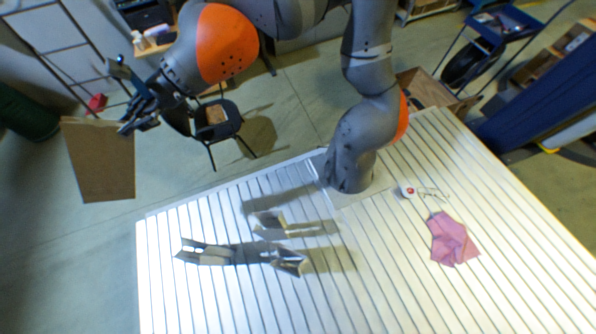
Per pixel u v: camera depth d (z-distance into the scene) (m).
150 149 2.301
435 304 0.757
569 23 2.734
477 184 0.944
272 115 2.386
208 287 0.839
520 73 2.189
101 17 2.113
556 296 0.737
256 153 2.172
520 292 0.752
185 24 0.382
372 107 0.608
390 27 0.492
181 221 0.971
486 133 1.949
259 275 0.845
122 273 1.739
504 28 1.575
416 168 1.001
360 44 0.504
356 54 0.522
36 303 1.680
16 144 2.495
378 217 0.912
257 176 1.050
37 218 2.027
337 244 0.875
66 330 1.579
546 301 0.733
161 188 2.072
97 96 2.642
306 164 1.060
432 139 1.066
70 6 1.963
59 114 2.602
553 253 0.798
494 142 1.908
